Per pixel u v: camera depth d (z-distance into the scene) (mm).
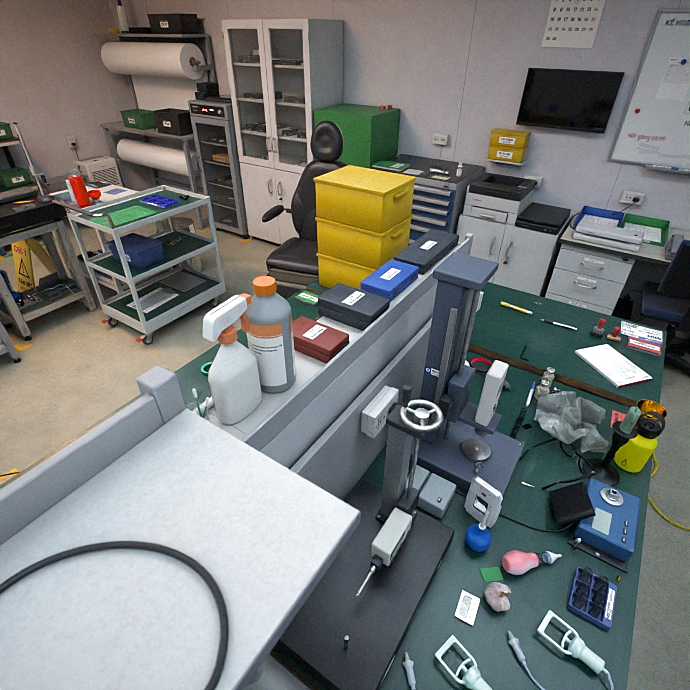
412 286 1215
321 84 3368
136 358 2878
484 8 2814
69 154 4761
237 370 736
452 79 3125
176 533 363
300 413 838
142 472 413
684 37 2367
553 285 2853
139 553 349
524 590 956
